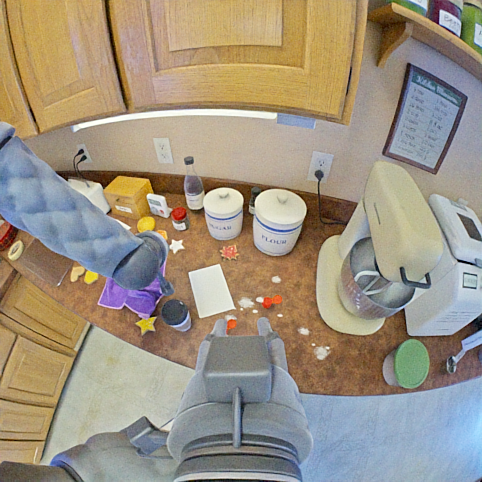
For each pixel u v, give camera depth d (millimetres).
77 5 138
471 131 287
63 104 311
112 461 142
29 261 679
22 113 336
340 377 407
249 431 68
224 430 69
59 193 160
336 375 413
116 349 1267
